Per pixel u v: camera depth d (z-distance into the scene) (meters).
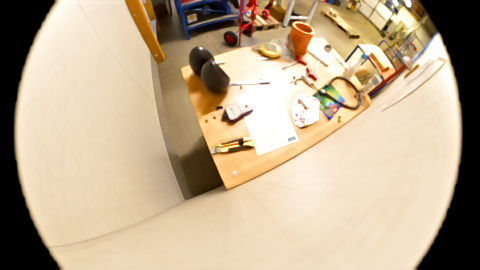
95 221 0.202
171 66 1.782
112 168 0.412
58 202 0.090
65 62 0.171
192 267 0.067
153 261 0.078
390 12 1.947
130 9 0.811
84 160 0.265
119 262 0.065
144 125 0.884
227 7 1.733
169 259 0.083
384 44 3.058
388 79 0.632
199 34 2.018
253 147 0.609
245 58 0.759
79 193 0.191
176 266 0.069
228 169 0.577
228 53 0.768
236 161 0.588
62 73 0.167
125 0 0.662
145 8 1.464
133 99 0.810
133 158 0.607
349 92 0.737
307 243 0.055
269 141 0.618
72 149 0.217
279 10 2.055
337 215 0.064
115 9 0.521
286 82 0.719
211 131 0.623
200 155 1.437
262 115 0.653
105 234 0.210
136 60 0.996
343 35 2.416
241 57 0.761
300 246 0.056
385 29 3.735
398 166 0.051
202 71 0.533
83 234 0.124
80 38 0.230
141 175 0.619
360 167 0.102
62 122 0.184
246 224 0.128
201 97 0.671
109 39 0.516
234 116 0.614
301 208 0.106
